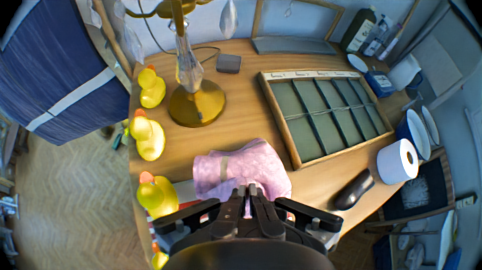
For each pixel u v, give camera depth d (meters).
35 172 0.735
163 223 0.085
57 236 0.603
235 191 0.157
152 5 0.273
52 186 0.769
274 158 0.242
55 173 0.824
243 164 0.223
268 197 0.255
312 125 0.354
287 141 0.325
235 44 0.457
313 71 0.409
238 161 0.226
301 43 0.499
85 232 0.728
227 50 0.441
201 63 0.411
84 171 0.908
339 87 0.407
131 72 0.418
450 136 0.427
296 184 0.315
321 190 0.315
